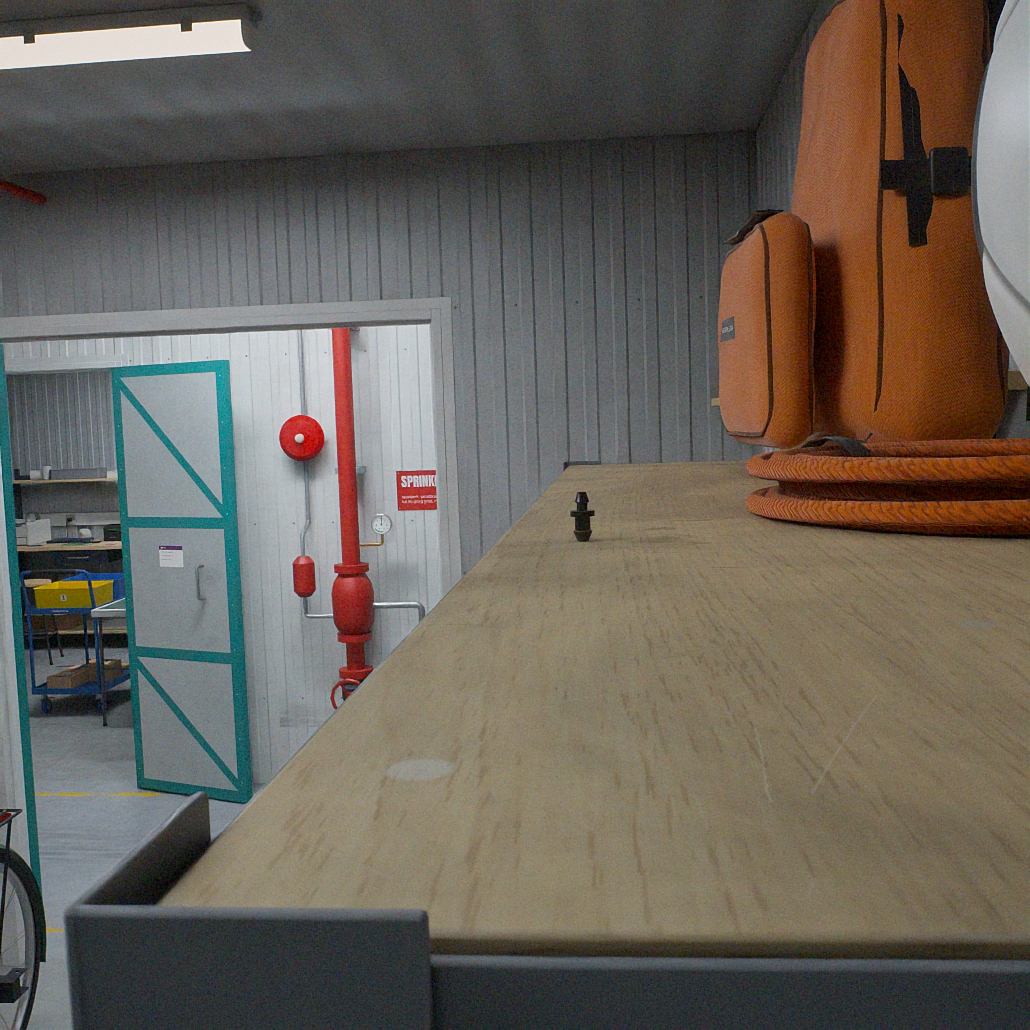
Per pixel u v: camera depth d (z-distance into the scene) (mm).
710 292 3561
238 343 5760
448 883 130
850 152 838
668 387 3604
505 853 139
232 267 3705
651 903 123
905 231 793
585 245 3586
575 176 3576
